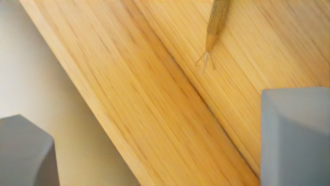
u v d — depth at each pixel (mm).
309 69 340
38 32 453
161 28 432
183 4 402
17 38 446
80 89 415
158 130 408
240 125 407
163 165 399
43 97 433
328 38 321
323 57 329
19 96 429
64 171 416
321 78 336
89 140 430
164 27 429
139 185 427
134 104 411
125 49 426
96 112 411
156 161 399
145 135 405
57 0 427
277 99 121
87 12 430
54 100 435
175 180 398
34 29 453
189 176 401
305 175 105
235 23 372
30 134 110
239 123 407
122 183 424
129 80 417
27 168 91
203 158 409
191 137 413
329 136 96
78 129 431
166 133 409
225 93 406
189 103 423
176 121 415
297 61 345
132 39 431
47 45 450
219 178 407
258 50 366
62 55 416
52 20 420
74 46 416
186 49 419
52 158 103
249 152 412
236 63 386
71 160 421
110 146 432
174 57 434
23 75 436
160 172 397
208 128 419
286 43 346
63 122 430
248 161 416
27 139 107
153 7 429
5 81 430
